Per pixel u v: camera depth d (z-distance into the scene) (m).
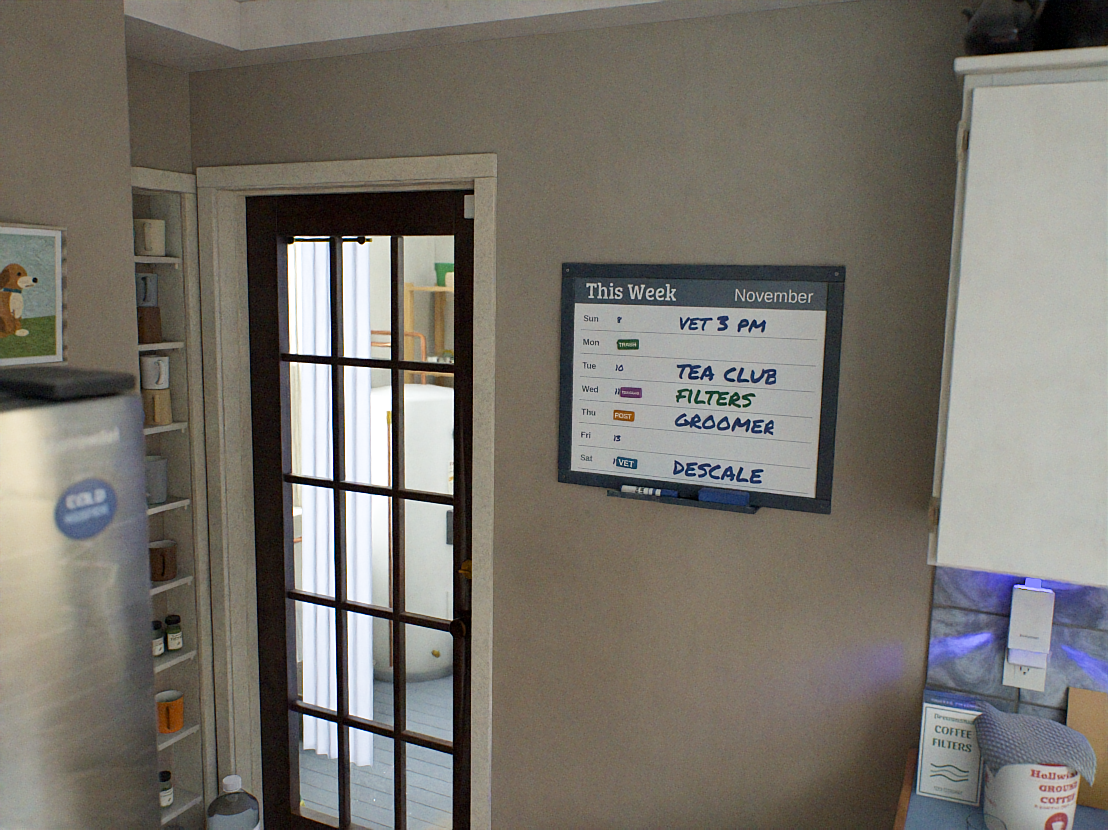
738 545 1.951
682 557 2.009
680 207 1.918
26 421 0.866
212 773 2.701
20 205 1.735
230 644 2.634
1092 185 1.322
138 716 1.015
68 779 0.937
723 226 1.884
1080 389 1.360
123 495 0.975
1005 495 1.420
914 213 1.727
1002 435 1.412
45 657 0.902
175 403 2.549
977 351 1.413
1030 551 1.415
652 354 1.972
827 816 1.939
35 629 0.890
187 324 2.502
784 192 1.824
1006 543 1.428
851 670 1.880
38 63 1.744
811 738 1.933
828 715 1.912
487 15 1.911
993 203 1.380
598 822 2.180
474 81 2.087
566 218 2.030
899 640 1.832
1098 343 1.343
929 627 1.805
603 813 2.172
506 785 2.281
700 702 2.032
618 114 1.951
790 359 1.848
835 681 1.897
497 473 2.184
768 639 1.948
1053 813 1.491
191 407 2.532
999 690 1.754
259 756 2.752
